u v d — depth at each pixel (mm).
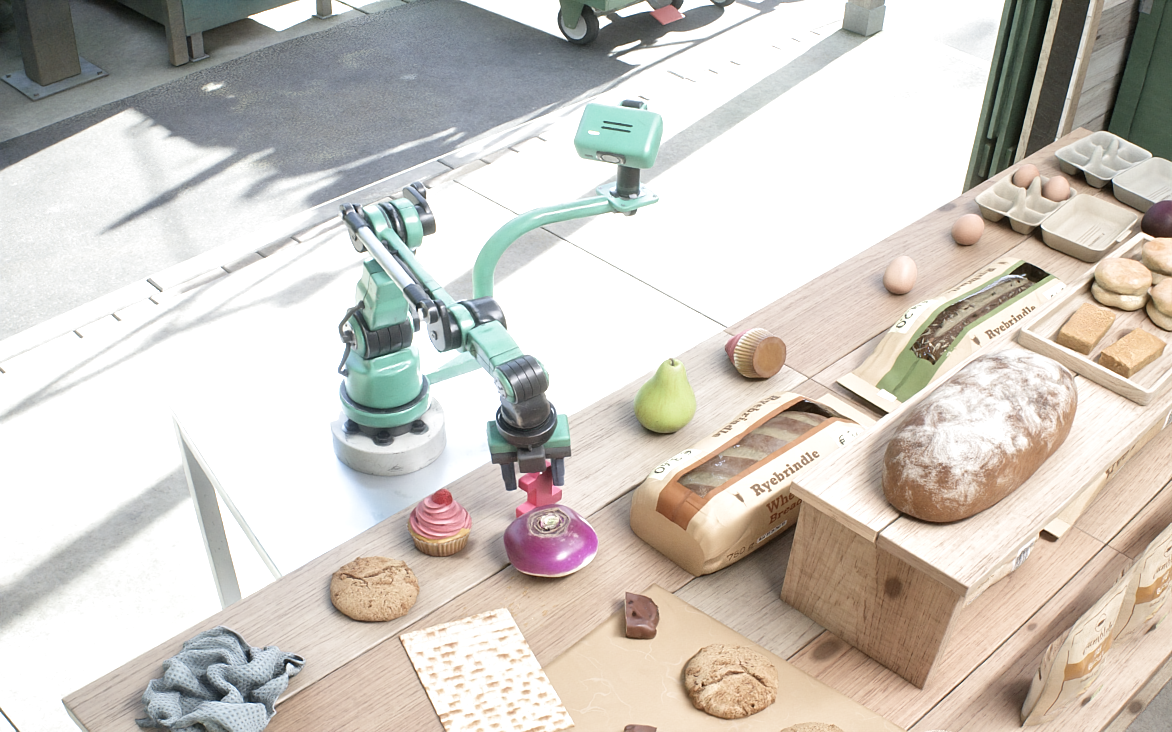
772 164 3669
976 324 1604
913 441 1197
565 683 1278
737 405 1621
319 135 3744
